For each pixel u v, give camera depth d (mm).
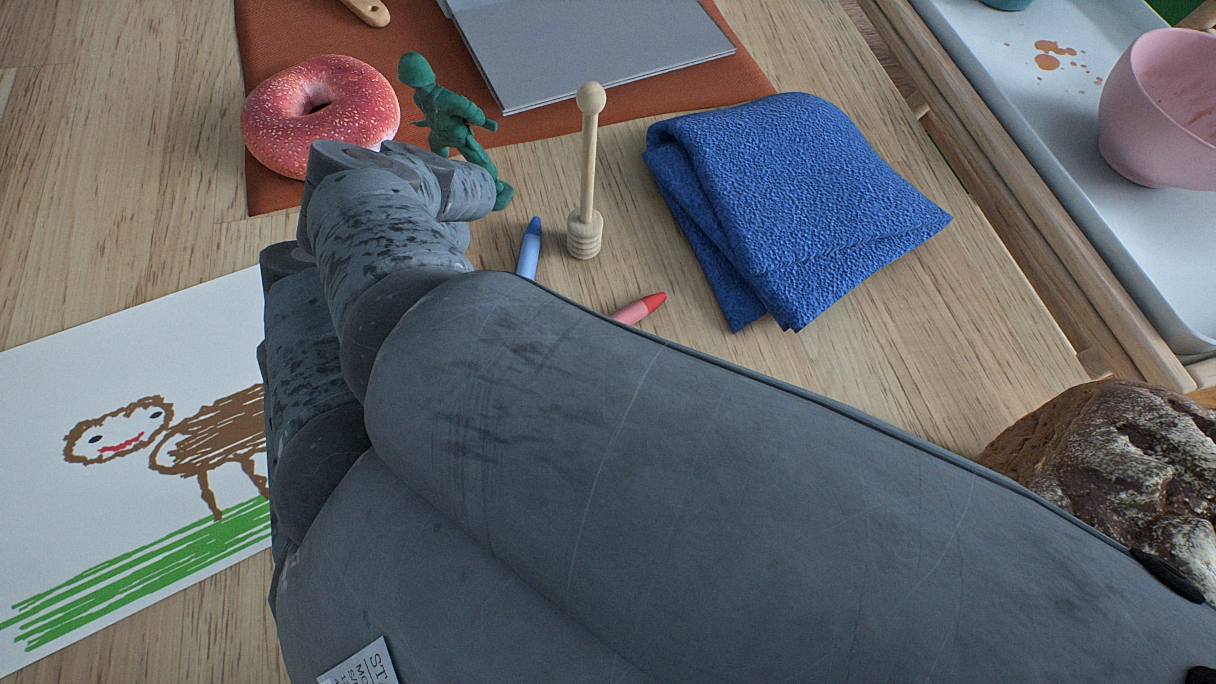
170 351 243
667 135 311
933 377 275
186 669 193
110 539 208
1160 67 353
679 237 300
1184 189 326
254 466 224
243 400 236
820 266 277
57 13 331
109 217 271
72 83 308
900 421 263
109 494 215
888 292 297
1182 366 277
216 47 331
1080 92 387
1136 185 349
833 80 373
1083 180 347
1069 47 411
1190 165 300
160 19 337
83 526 209
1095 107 381
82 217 270
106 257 262
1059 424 196
